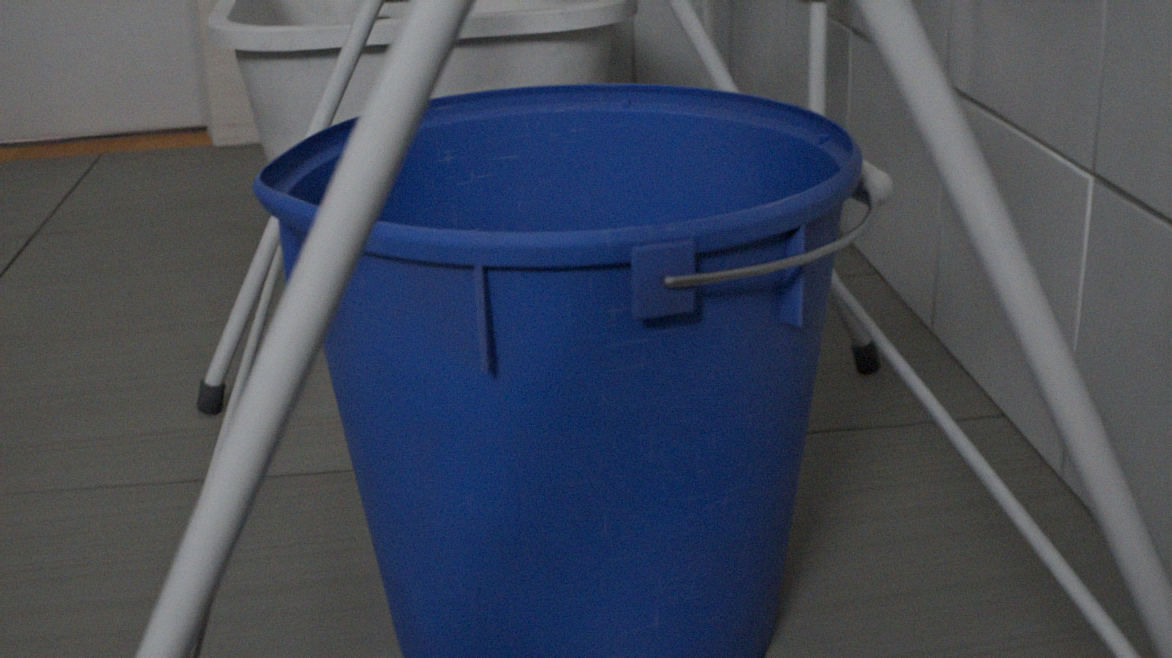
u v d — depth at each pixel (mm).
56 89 1823
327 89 941
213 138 1780
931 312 1111
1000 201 372
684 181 780
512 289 550
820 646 726
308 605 780
